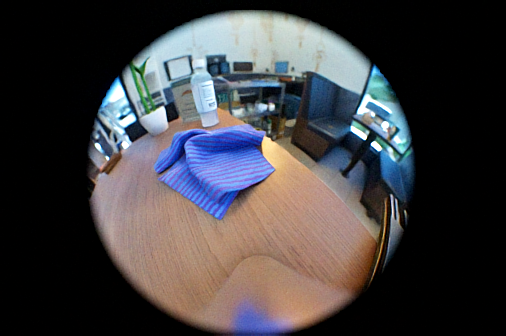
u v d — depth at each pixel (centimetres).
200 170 14.8
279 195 15.0
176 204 13.9
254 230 11.9
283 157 20.4
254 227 12.1
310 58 109.1
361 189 94.4
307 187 15.7
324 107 113.0
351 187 97.9
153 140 29.5
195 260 9.1
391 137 38.8
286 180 16.7
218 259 9.5
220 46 108.8
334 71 94.3
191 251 9.7
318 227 11.5
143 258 7.5
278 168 18.5
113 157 20.5
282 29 90.2
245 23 78.4
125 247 7.4
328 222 11.7
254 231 11.8
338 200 13.7
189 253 9.5
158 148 25.0
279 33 102.8
